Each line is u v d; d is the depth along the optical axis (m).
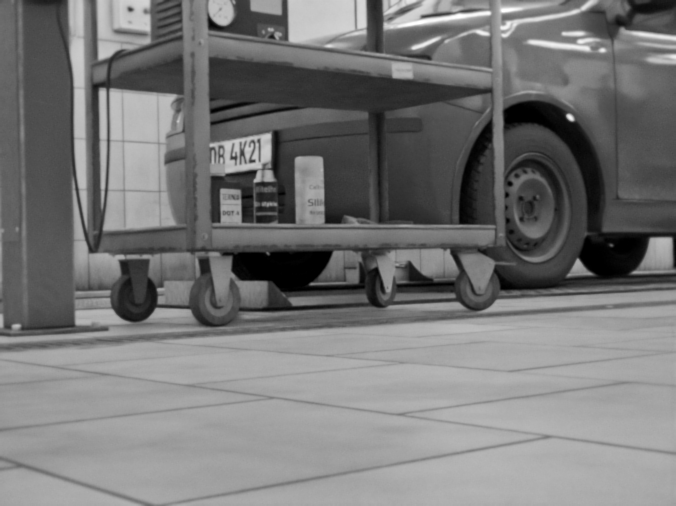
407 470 0.591
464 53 3.462
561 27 3.751
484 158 3.508
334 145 3.436
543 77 3.656
